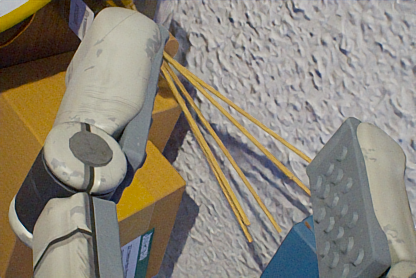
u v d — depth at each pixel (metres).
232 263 0.840
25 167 0.685
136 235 0.746
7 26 0.590
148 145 0.753
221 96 0.633
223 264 0.851
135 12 0.148
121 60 0.137
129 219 0.711
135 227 0.732
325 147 0.165
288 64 0.706
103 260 0.106
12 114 0.677
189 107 0.815
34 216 0.119
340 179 0.156
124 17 0.145
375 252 0.136
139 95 0.132
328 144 0.164
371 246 0.137
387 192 0.148
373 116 0.659
